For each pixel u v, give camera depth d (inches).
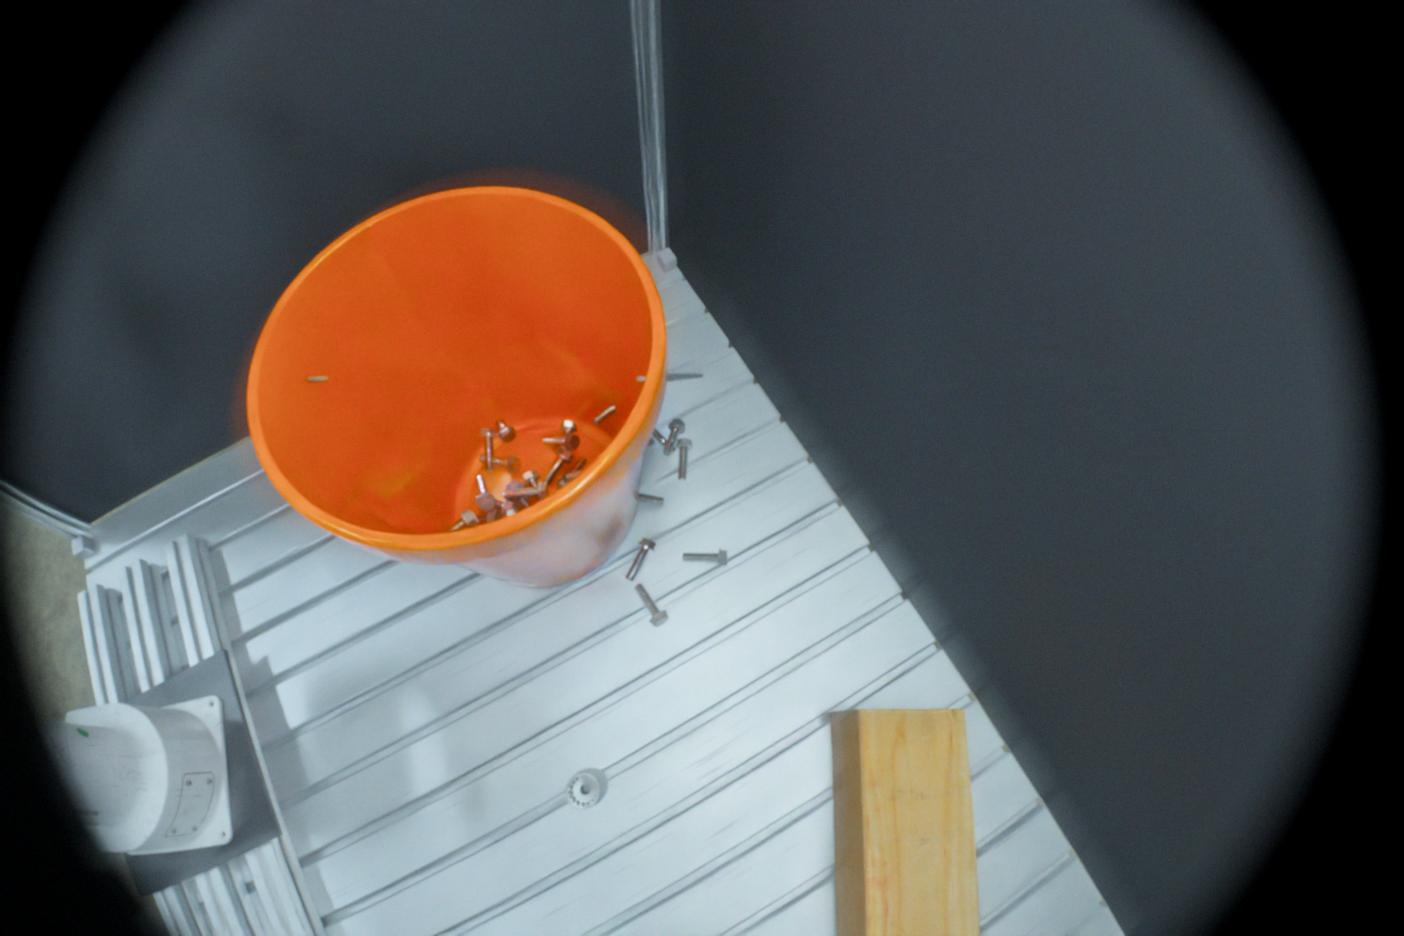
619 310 17.38
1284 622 8.91
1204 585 10.32
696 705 21.24
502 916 18.59
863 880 16.29
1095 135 8.46
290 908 17.42
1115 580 12.49
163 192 15.34
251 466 24.70
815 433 23.37
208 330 19.98
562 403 24.46
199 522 23.72
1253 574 9.22
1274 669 9.40
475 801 19.97
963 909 15.76
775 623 22.34
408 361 19.41
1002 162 10.30
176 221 16.28
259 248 18.65
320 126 16.55
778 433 25.33
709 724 21.00
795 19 13.12
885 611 22.98
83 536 22.76
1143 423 10.17
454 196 15.96
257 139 15.80
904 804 16.86
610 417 23.57
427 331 19.28
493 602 22.60
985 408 13.99
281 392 14.57
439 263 17.64
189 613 21.17
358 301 16.72
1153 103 7.38
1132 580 12.02
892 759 17.34
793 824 19.78
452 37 16.43
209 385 21.90
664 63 19.84
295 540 23.47
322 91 15.74
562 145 21.66
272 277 19.80
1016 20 8.57
